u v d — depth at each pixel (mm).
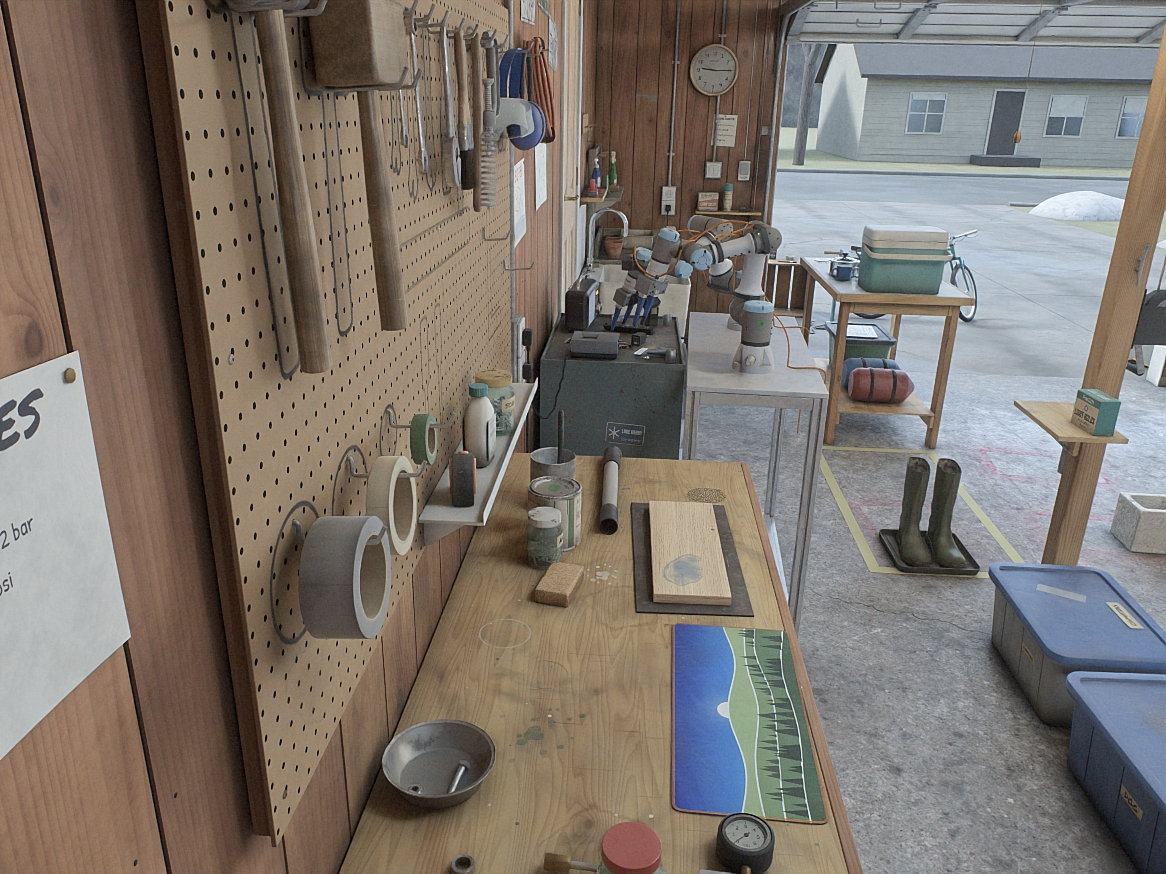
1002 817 2343
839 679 2893
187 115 575
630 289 3106
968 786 2448
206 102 599
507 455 1455
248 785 769
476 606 1589
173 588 636
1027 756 2566
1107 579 2980
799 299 8074
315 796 955
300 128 765
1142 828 2152
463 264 1502
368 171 837
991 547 3787
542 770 1204
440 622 1538
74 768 529
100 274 533
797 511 4085
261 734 739
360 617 765
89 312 524
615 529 1864
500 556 1765
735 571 1719
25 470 473
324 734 895
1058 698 2646
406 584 1205
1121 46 5308
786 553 3700
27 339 472
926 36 5313
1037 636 2661
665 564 1700
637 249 3048
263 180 695
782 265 7673
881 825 2309
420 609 1411
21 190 462
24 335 469
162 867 637
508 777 1190
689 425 2620
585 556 1772
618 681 1392
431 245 1265
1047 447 4926
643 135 5727
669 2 5445
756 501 2034
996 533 3912
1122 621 2750
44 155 479
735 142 5704
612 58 5597
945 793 2421
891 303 4610
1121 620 2756
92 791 548
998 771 2506
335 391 884
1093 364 2999
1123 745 2200
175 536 635
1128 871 2185
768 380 2642
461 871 1030
